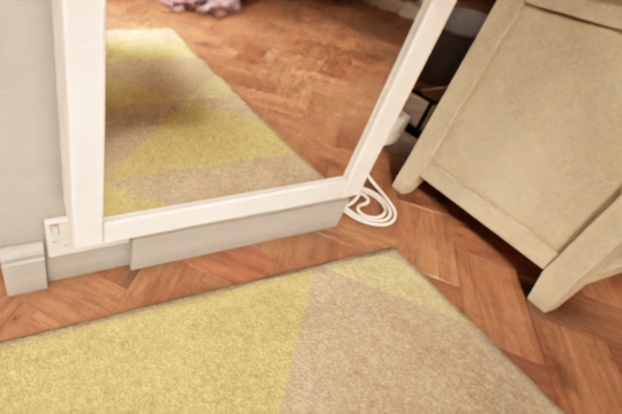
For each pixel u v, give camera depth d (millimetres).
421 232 919
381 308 741
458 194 895
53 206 645
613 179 660
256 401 596
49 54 500
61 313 697
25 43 483
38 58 498
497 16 781
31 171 593
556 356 693
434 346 686
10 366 613
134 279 764
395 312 736
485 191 848
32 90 520
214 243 813
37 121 549
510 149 795
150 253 769
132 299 729
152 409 578
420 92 1167
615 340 726
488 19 796
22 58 492
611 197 664
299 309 727
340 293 761
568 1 681
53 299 718
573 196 711
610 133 657
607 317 765
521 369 670
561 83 708
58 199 640
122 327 677
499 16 778
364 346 678
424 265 840
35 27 476
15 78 504
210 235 793
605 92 657
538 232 767
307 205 842
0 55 482
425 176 965
